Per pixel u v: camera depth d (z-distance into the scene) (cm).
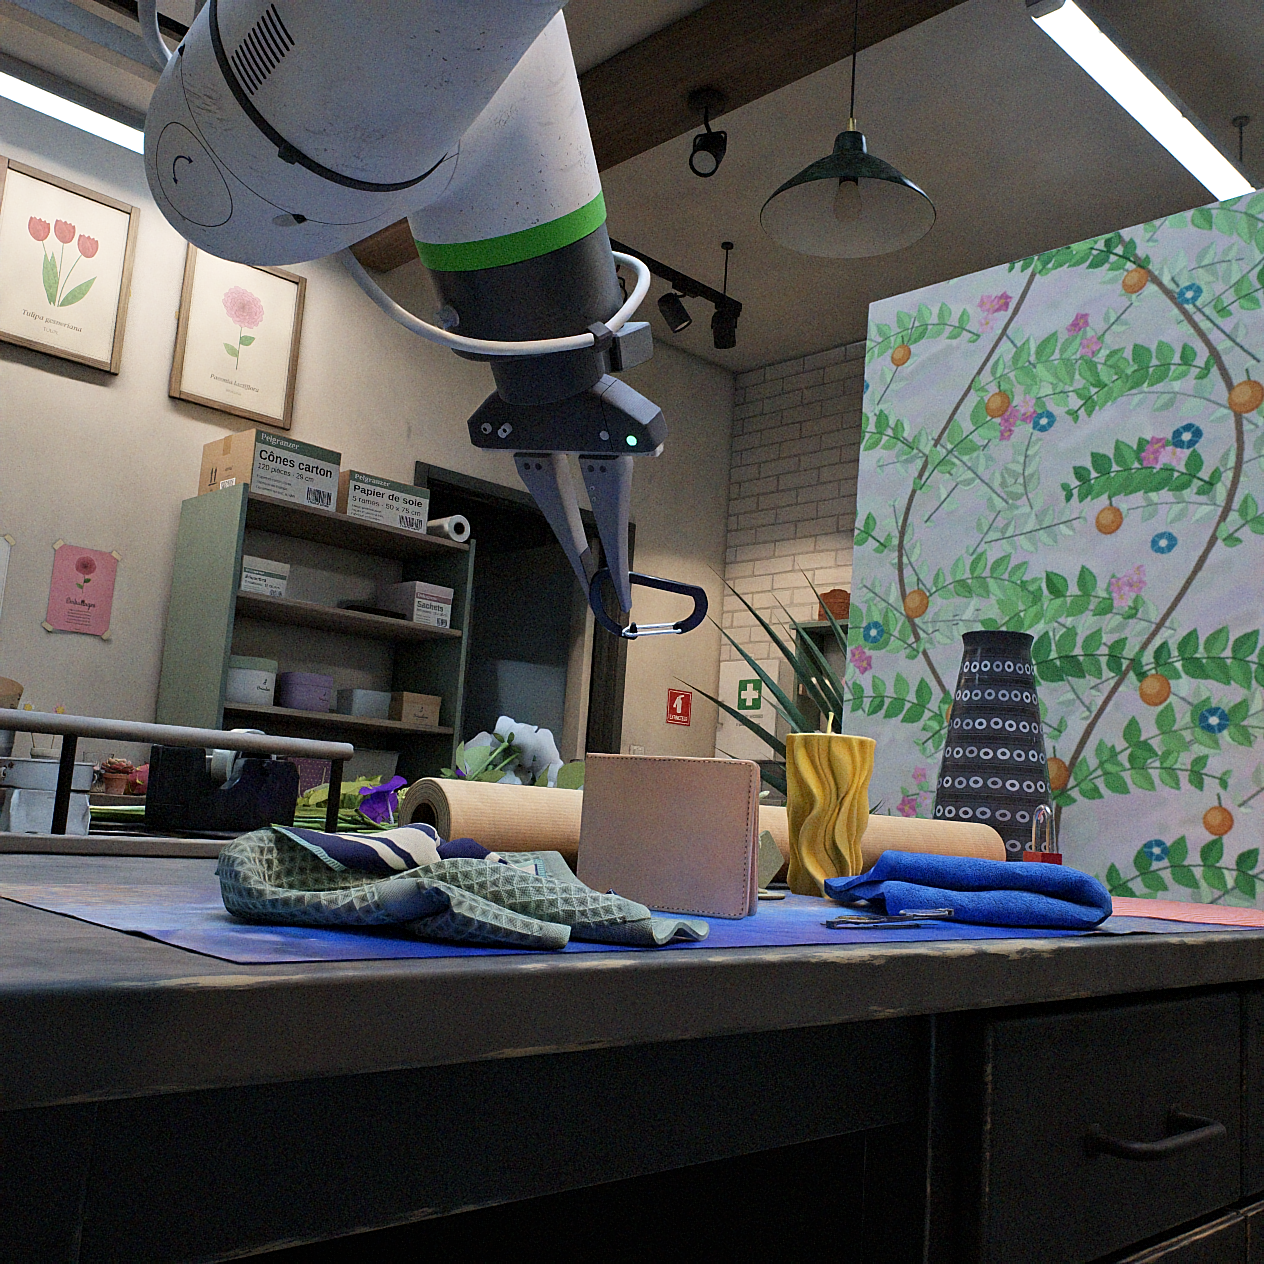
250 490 369.3
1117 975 77.5
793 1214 77.9
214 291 407.2
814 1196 77.0
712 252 464.1
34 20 256.8
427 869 53.4
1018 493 172.0
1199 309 158.4
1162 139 324.8
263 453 372.7
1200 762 148.1
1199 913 107.0
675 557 552.4
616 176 413.6
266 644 409.1
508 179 61.8
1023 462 172.3
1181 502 155.5
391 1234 106.3
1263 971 93.8
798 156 393.6
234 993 37.7
